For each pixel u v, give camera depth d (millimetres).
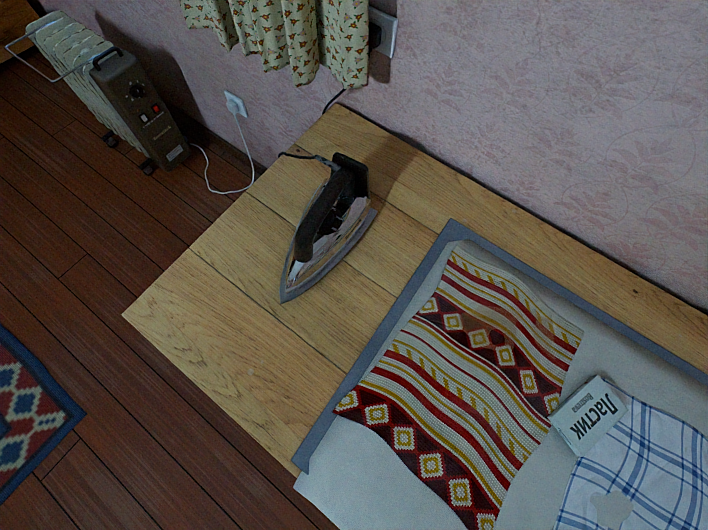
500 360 659
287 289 682
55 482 1158
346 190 723
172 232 1573
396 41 728
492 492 567
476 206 820
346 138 898
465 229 787
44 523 1112
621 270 758
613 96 556
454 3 602
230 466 1188
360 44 649
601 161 645
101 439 1212
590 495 570
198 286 713
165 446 1208
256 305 699
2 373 1292
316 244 686
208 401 1274
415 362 653
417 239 777
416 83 775
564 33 535
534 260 762
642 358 670
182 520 1122
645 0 455
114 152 1760
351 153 877
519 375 648
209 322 681
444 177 854
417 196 827
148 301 695
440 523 548
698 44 455
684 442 609
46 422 1227
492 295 716
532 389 638
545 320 696
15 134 1790
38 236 1543
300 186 829
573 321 697
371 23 710
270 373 644
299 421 610
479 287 722
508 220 805
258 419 609
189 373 639
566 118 628
